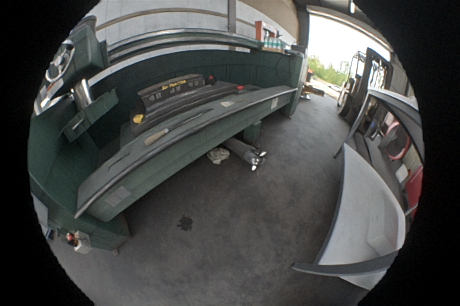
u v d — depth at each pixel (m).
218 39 0.679
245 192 0.722
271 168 0.849
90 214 0.216
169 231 0.532
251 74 1.433
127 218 0.535
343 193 0.414
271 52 0.998
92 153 0.455
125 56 0.340
